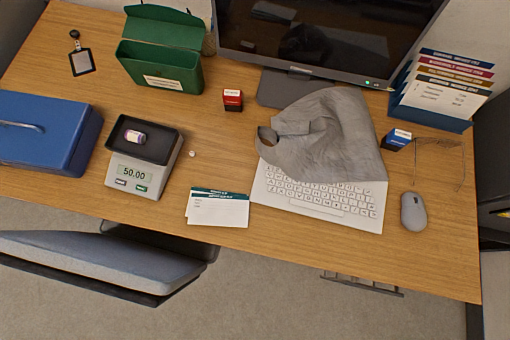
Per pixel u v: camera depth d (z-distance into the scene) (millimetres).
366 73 693
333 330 1281
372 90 839
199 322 1273
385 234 697
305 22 600
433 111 772
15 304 1271
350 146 767
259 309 1299
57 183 712
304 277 1352
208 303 1300
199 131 774
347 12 560
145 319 1269
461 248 692
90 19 893
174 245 937
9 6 826
